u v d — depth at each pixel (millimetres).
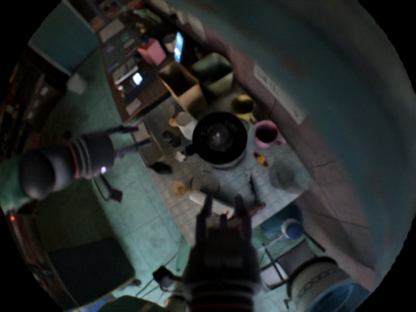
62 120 1925
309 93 57
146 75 685
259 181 566
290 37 60
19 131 1632
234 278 117
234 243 130
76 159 209
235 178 582
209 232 144
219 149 430
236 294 110
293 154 561
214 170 601
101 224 1462
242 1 71
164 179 627
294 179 544
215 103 650
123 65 778
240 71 575
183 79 639
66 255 729
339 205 440
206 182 597
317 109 58
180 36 583
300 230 642
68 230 1542
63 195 1649
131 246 1363
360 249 361
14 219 1093
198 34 642
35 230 1743
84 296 582
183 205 596
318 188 550
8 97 840
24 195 125
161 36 718
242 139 436
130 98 715
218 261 122
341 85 52
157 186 627
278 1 67
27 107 1462
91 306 842
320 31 58
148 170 646
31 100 1453
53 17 777
